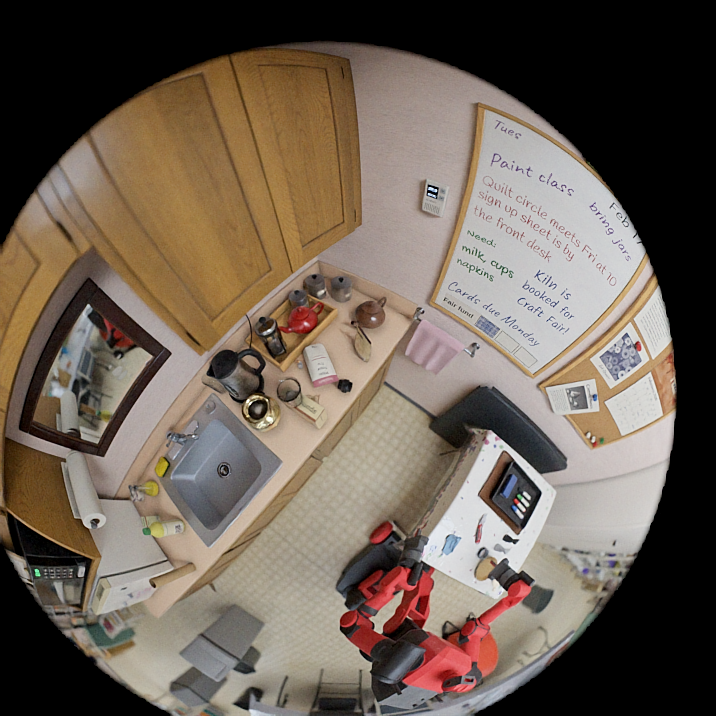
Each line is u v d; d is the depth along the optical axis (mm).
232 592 1300
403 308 973
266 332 800
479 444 947
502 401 842
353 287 1093
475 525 758
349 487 1589
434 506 961
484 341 771
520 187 195
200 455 968
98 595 226
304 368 960
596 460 451
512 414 831
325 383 875
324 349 913
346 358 954
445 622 935
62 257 103
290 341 1011
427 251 643
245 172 271
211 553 699
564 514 622
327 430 851
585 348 347
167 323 404
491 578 506
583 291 244
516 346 631
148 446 829
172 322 414
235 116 132
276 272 560
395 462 1614
